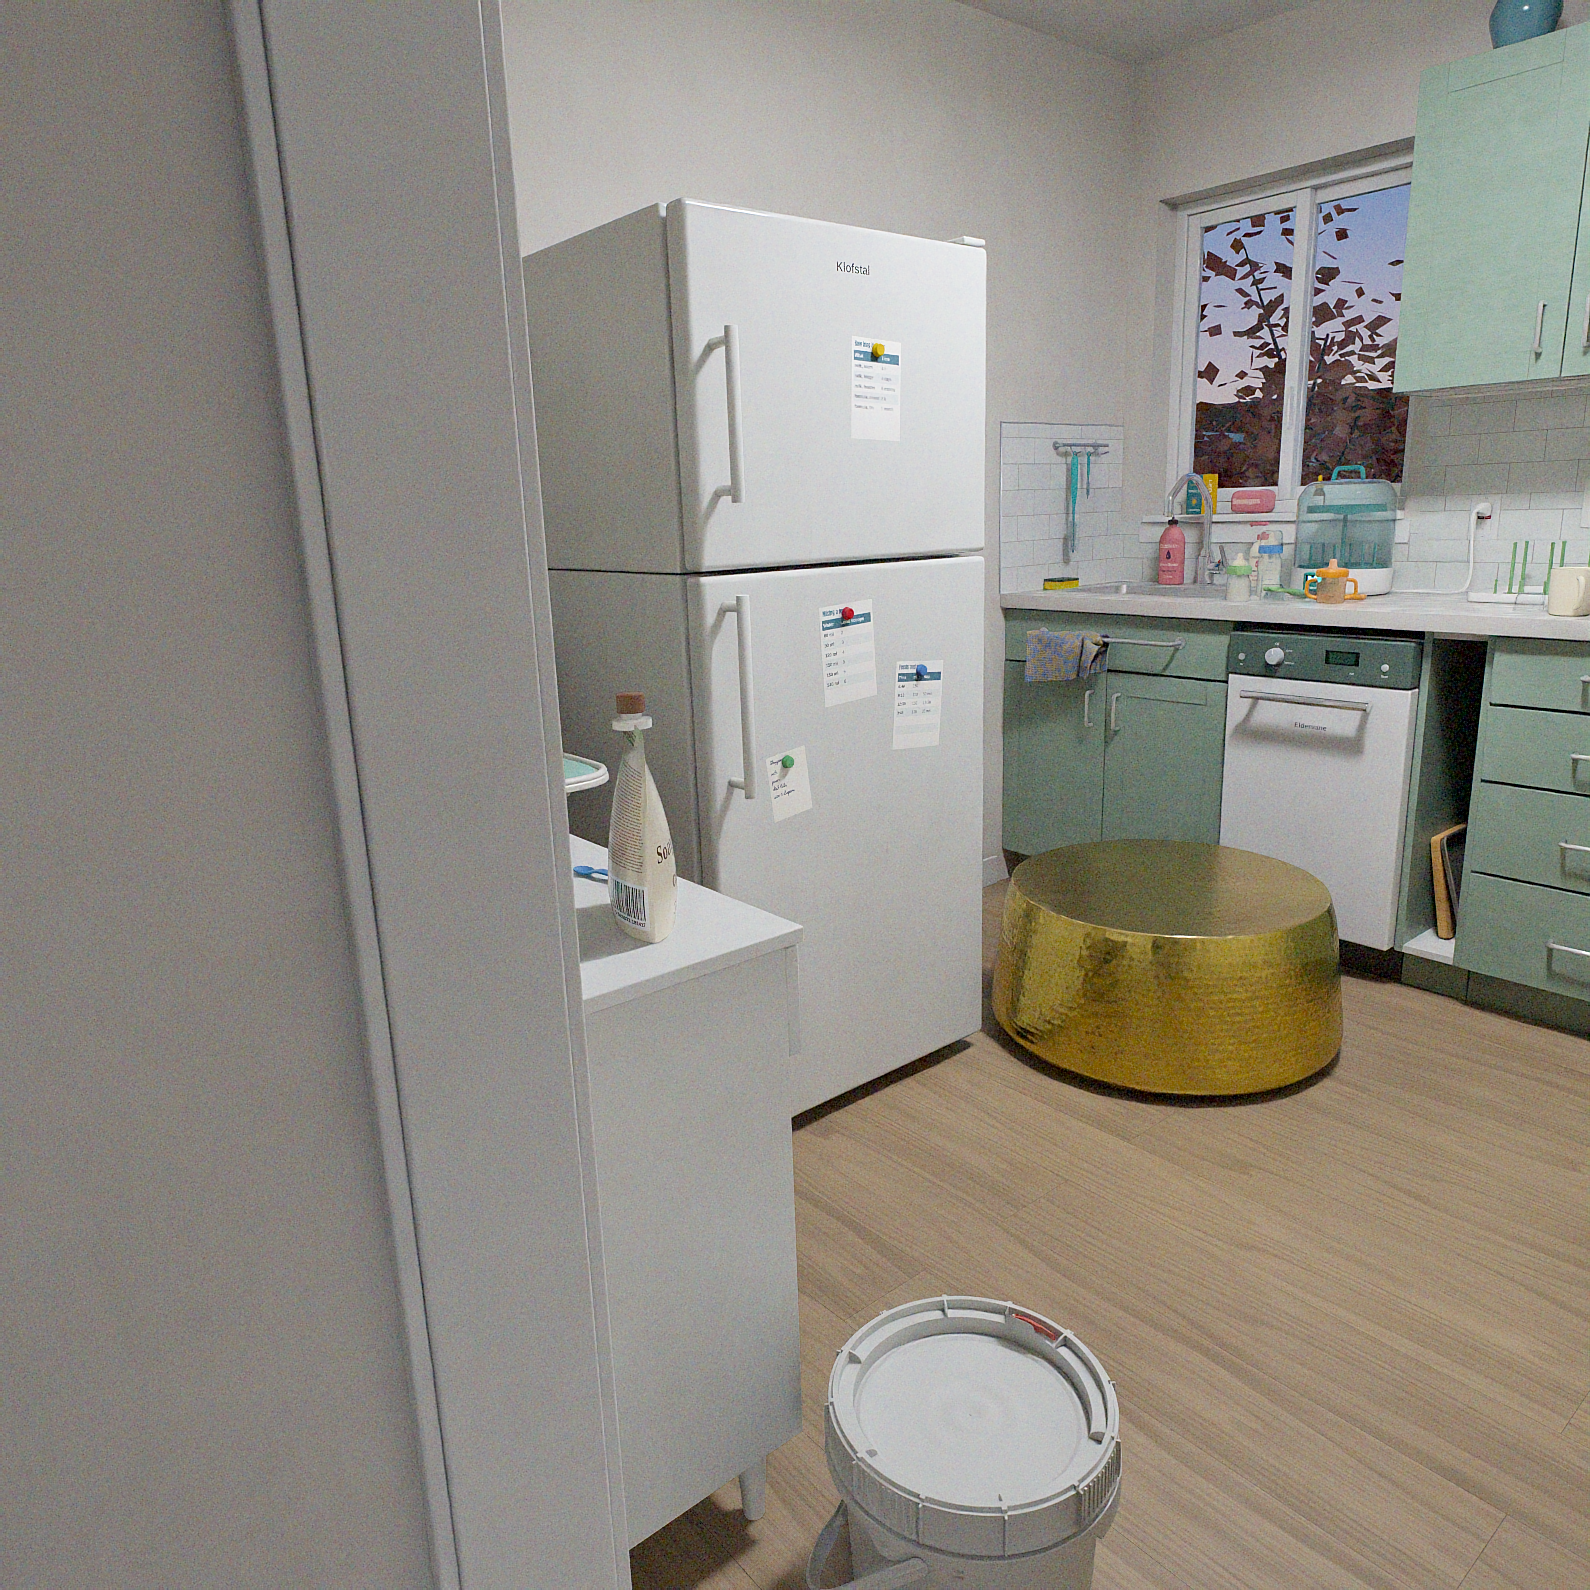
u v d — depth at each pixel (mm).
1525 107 2440
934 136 2970
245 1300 579
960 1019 2466
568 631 2221
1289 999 2245
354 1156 604
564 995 649
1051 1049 2376
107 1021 518
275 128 491
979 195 3107
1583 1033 2506
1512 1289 1717
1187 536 3559
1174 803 3113
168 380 493
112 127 466
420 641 562
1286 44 3091
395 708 560
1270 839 2893
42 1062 504
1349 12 2959
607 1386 719
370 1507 644
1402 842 2675
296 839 559
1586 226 2393
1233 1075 2233
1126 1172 2047
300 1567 623
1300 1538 1320
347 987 587
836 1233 1902
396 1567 662
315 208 501
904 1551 1088
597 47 2349
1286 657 2773
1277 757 2840
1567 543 2791
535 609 602
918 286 2049
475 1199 633
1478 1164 2036
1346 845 2744
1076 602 3216
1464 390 2671
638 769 1139
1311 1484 1392
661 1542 1342
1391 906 2694
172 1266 554
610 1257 1119
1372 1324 1655
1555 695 2367
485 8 536
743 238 1797
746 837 1999
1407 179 3050
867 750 2155
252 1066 563
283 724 546
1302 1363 1585
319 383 513
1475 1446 1439
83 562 484
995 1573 1089
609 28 2359
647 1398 1180
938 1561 1073
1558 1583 1256
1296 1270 1775
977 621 2295
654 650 1995
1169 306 3569
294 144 492
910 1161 2104
